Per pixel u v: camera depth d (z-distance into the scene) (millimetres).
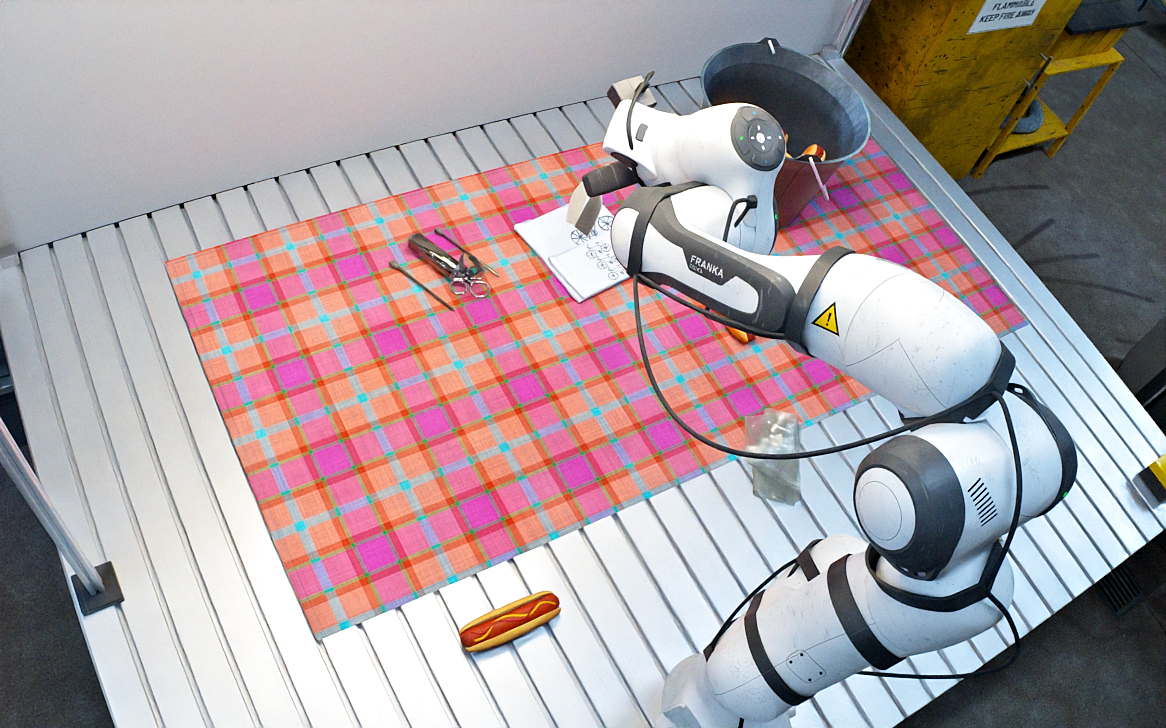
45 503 996
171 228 1575
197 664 1212
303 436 1420
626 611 1388
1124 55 4208
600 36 1804
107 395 1389
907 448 742
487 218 1718
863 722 1350
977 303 1857
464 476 1438
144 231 1561
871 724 1355
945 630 802
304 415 1439
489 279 1645
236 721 1184
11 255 1452
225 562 1294
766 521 1500
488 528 1401
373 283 1594
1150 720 2350
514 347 1580
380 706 1234
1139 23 2999
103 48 1278
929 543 726
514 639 1321
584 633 1345
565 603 1364
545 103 1888
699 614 1394
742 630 997
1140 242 3427
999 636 1482
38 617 1955
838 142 1793
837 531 1515
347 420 1449
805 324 851
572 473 1477
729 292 889
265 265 1571
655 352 1631
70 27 1220
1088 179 3565
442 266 1608
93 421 1361
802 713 1341
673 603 1396
